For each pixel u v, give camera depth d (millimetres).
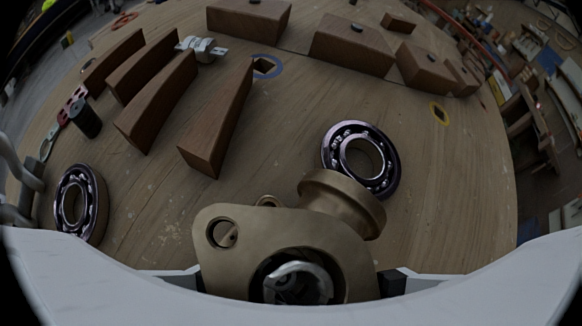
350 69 235
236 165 151
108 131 132
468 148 235
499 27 2140
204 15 239
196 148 114
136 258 99
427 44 385
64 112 114
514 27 1592
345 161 152
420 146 205
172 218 121
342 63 229
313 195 95
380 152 165
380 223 86
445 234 162
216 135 121
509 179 247
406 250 147
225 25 207
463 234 167
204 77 182
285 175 156
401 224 158
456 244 159
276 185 151
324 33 196
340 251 70
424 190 179
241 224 65
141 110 115
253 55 210
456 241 161
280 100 187
